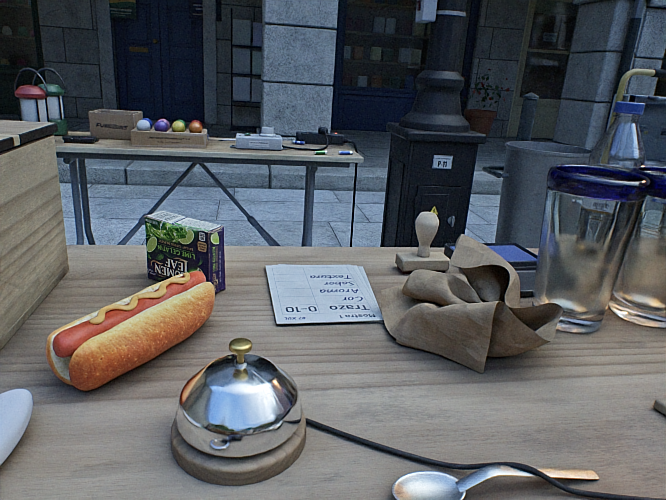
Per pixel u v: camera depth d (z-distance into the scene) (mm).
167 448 322
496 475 318
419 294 486
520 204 1926
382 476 311
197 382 314
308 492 296
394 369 424
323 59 4472
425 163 1865
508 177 1960
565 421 373
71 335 352
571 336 500
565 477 311
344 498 293
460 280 476
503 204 2006
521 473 303
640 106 622
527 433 358
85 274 567
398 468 318
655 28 4849
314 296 541
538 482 315
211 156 1691
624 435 362
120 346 368
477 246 493
